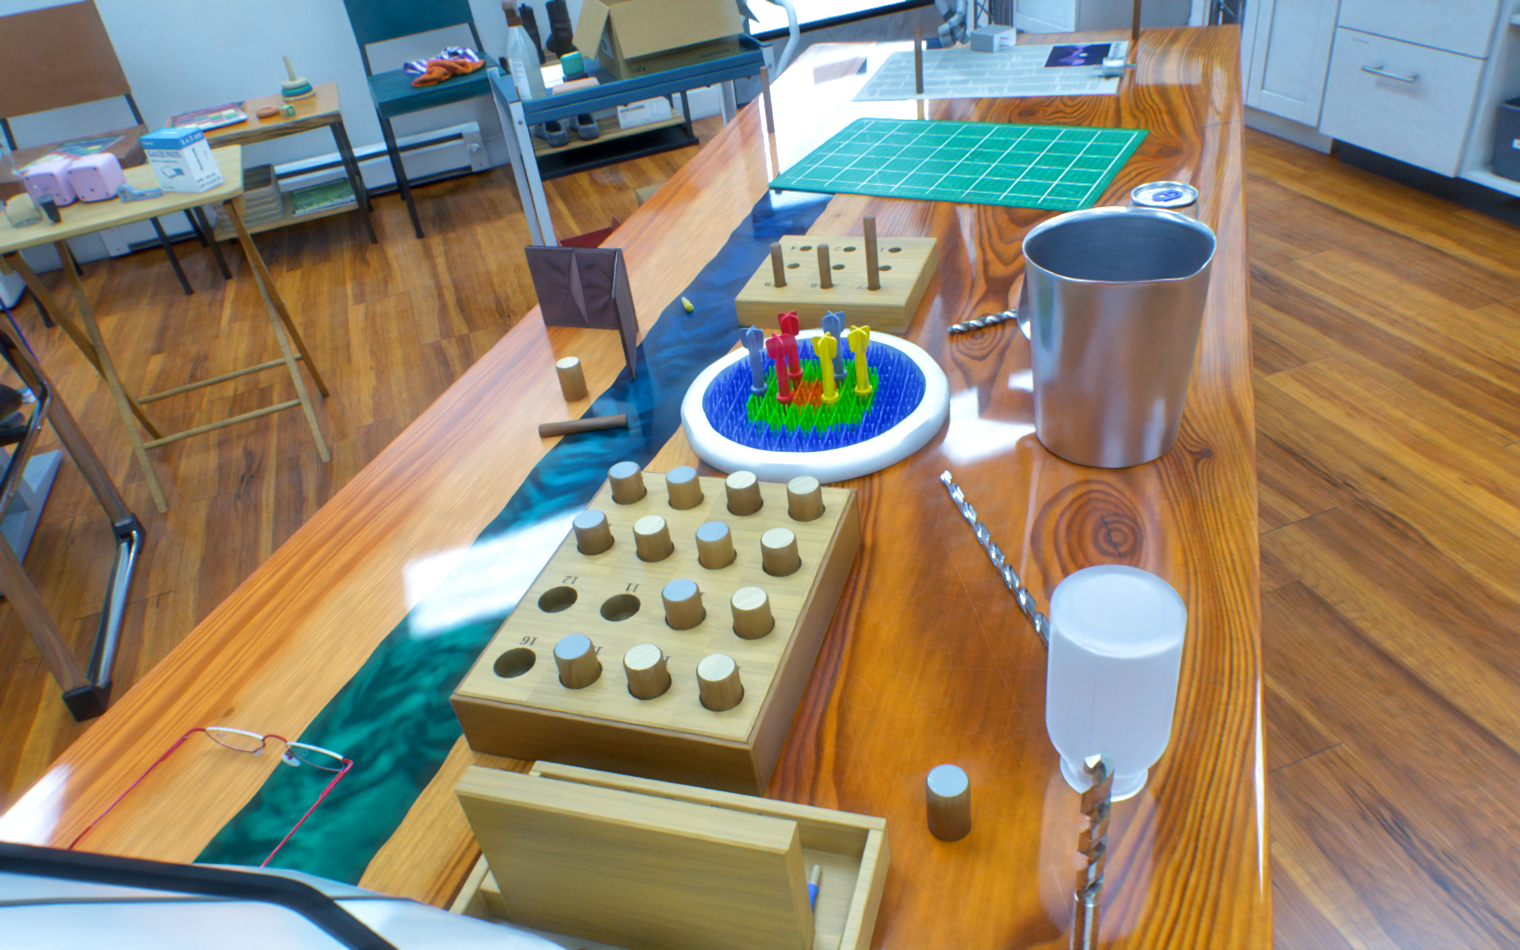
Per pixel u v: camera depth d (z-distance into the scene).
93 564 2.316
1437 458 2.035
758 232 1.369
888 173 1.475
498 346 1.196
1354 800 1.463
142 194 2.195
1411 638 1.683
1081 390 0.832
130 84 3.706
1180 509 0.819
